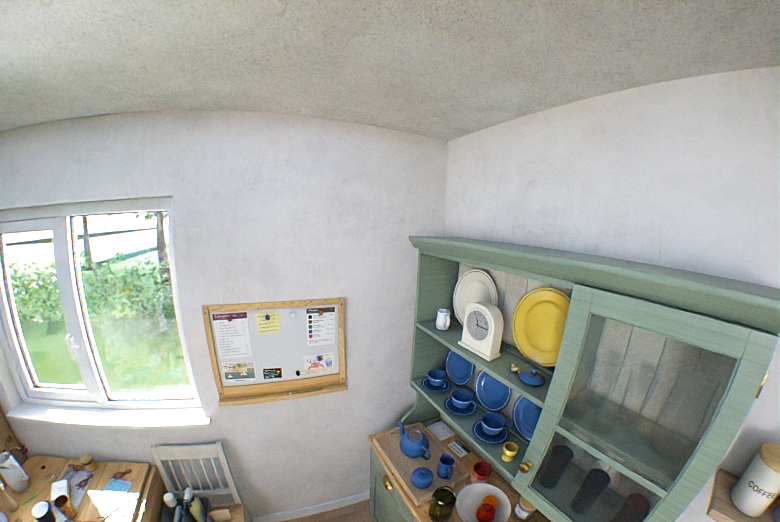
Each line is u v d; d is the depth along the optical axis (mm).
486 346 844
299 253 1083
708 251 367
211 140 852
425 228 1322
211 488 942
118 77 452
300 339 1133
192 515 819
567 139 709
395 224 1248
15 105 311
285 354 1113
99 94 493
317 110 939
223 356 993
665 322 320
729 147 285
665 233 469
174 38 387
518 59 516
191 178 846
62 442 629
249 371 1051
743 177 268
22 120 400
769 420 175
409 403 1483
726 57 201
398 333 1358
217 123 848
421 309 1179
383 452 1064
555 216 788
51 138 525
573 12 309
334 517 1322
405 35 484
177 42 404
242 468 1096
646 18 242
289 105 875
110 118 643
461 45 502
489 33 440
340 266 1169
